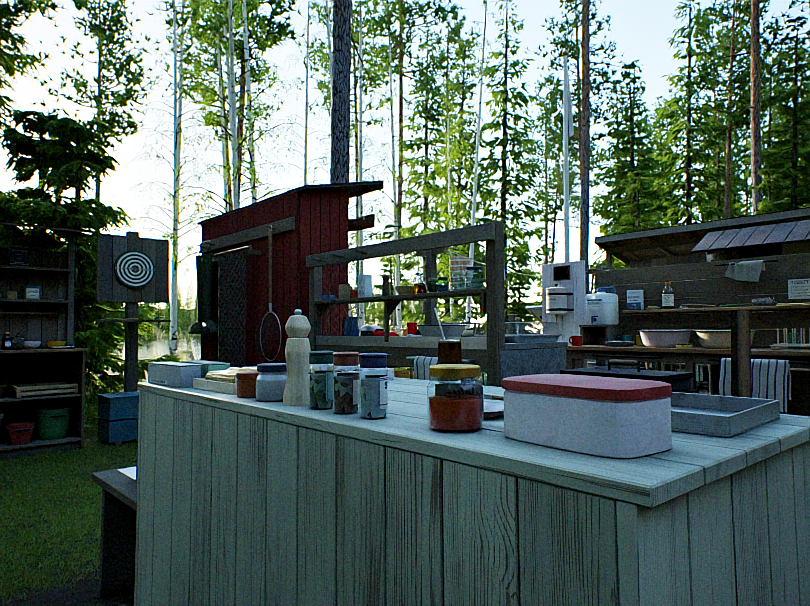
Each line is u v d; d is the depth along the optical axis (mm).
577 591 570
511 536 630
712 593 627
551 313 4954
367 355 898
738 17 24951
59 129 6393
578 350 4505
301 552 945
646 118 48775
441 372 783
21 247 4719
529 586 612
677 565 576
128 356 5245
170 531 1373
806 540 847
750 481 714
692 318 4334
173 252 15610
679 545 580
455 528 692
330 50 15388
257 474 1063
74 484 3549
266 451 1042
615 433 621
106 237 5136
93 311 6440
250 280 4919
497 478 645
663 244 9095
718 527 645
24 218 6183
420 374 3274
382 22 20871
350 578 845
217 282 5413
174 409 1375
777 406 897
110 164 6677
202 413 1254
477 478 667
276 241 4598
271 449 1027
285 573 981
